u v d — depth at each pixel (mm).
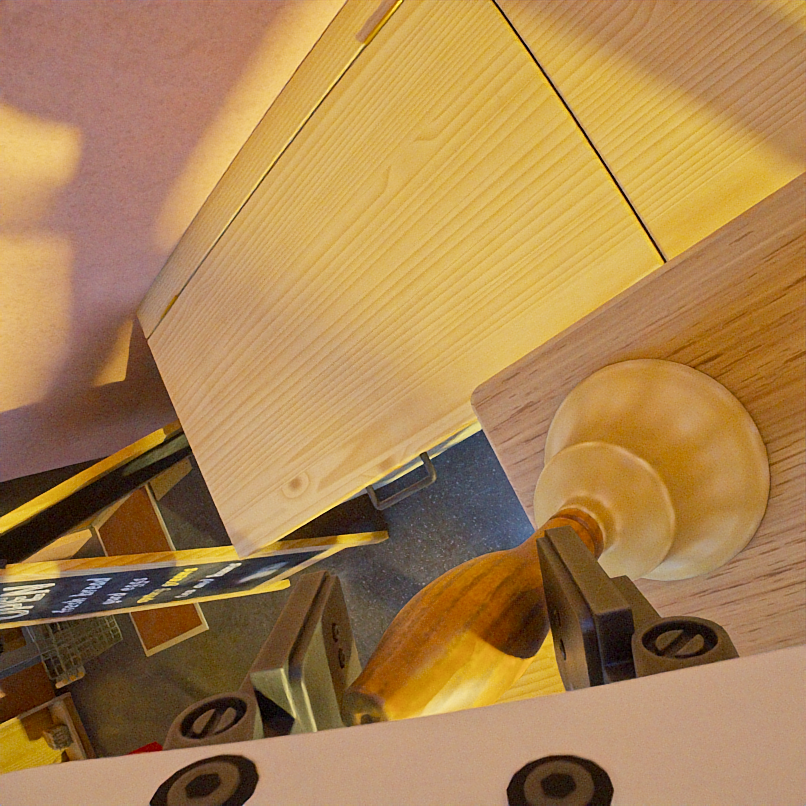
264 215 753
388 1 582
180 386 947
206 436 924
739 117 412
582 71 478
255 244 774
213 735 76
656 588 223
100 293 909
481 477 1158
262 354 802
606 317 218
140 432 1583
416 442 661
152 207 785
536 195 525
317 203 692
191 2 531
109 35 521
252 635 1778
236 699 82
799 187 171
